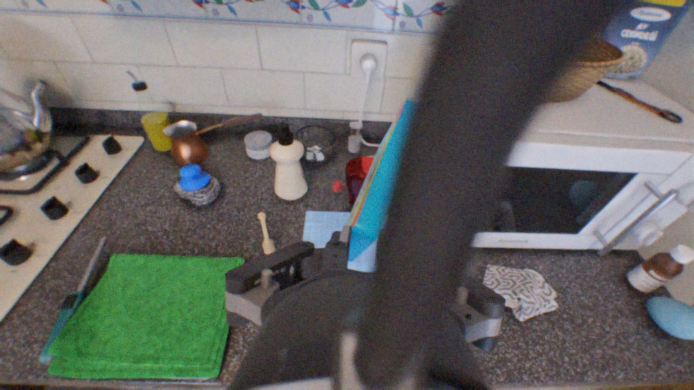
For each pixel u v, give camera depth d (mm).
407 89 749
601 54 505
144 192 640
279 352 64
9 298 454
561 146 403
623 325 500
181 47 665
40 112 600
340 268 138
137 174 677
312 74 718
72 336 402
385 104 779
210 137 794
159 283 482
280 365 59
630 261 598
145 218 592
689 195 450
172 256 512
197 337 428
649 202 491
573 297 532
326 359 57
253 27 639
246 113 793
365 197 229
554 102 482
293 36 654
